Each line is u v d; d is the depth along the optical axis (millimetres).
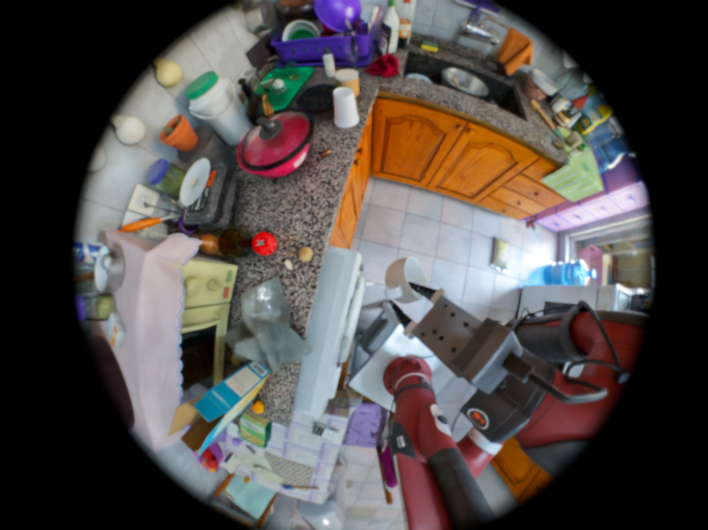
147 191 312
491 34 397
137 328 171
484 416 103
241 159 388
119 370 152
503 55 445
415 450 289
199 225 474
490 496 635
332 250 521
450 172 1028
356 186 854
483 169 881
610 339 82
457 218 1407
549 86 422
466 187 1118
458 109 555
